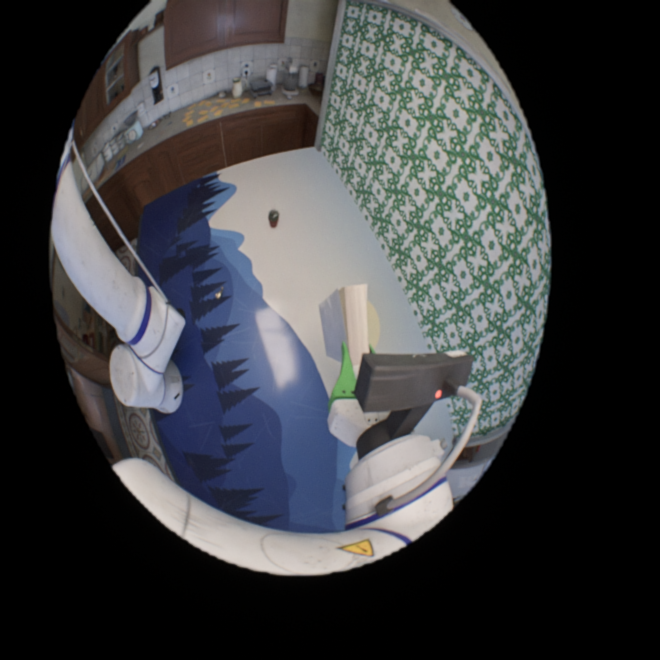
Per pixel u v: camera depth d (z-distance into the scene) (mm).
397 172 700
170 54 790
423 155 548
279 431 532
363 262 877
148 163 1227
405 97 518
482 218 371
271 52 1488
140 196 1383
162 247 768
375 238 953
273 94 1652
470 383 444
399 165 678
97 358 446
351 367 231
